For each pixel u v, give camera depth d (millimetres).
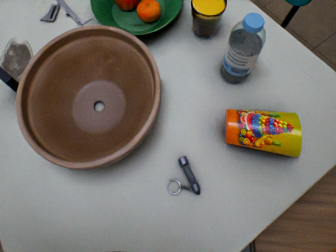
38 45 798
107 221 558
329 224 658
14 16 864
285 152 547
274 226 666
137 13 781
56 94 666
